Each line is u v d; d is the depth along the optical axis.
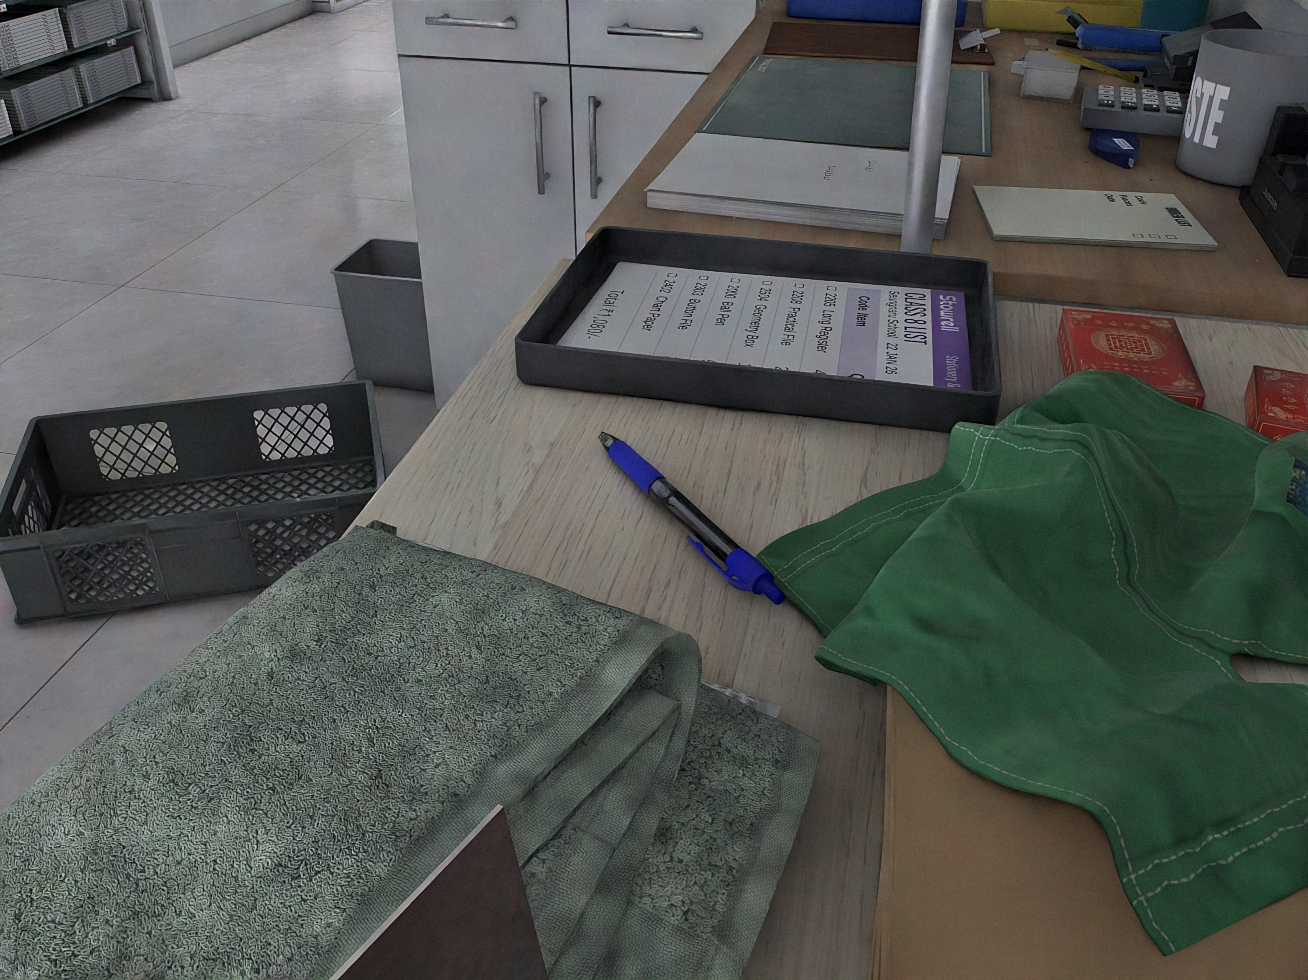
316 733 0.306
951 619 0.364
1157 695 0.327
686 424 0.546
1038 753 0.304
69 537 1.728
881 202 0.779
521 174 1.946
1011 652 0.344
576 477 0.504
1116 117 0.976
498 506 0.484
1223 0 1.285
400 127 4.208
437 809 0.286
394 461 2.219
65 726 1.605
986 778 0.307
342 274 2.323
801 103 1.050
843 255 0.680
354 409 2.159
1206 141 0.862
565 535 0.467
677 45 1.774
